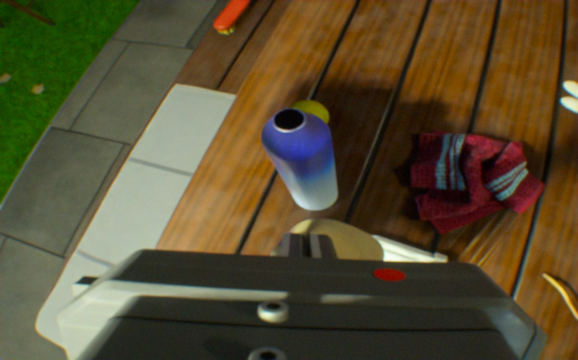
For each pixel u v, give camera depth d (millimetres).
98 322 92
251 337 75
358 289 92
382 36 726
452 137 606
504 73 666
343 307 87
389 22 736
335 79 704
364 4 760
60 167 1611
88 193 1547
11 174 1648
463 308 87
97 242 968
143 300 86
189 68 1140
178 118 1063
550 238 560
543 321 520
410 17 735
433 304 87
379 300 88
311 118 361
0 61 1917
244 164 668
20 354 1347
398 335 76
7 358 1346
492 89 658
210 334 75
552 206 576
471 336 76
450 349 71
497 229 576
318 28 751
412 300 88
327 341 74
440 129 644
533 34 688
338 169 643
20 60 1888
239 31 1167
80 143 1639
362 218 610
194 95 1081
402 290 92
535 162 603
